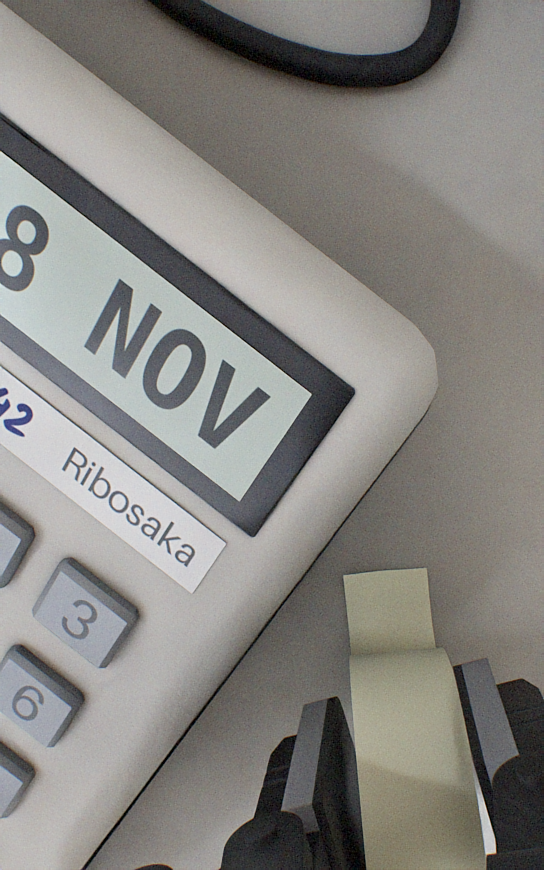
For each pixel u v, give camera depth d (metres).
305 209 0.163
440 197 0.160
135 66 0.163
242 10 0.160
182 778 0.178
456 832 0.119
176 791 0.179
